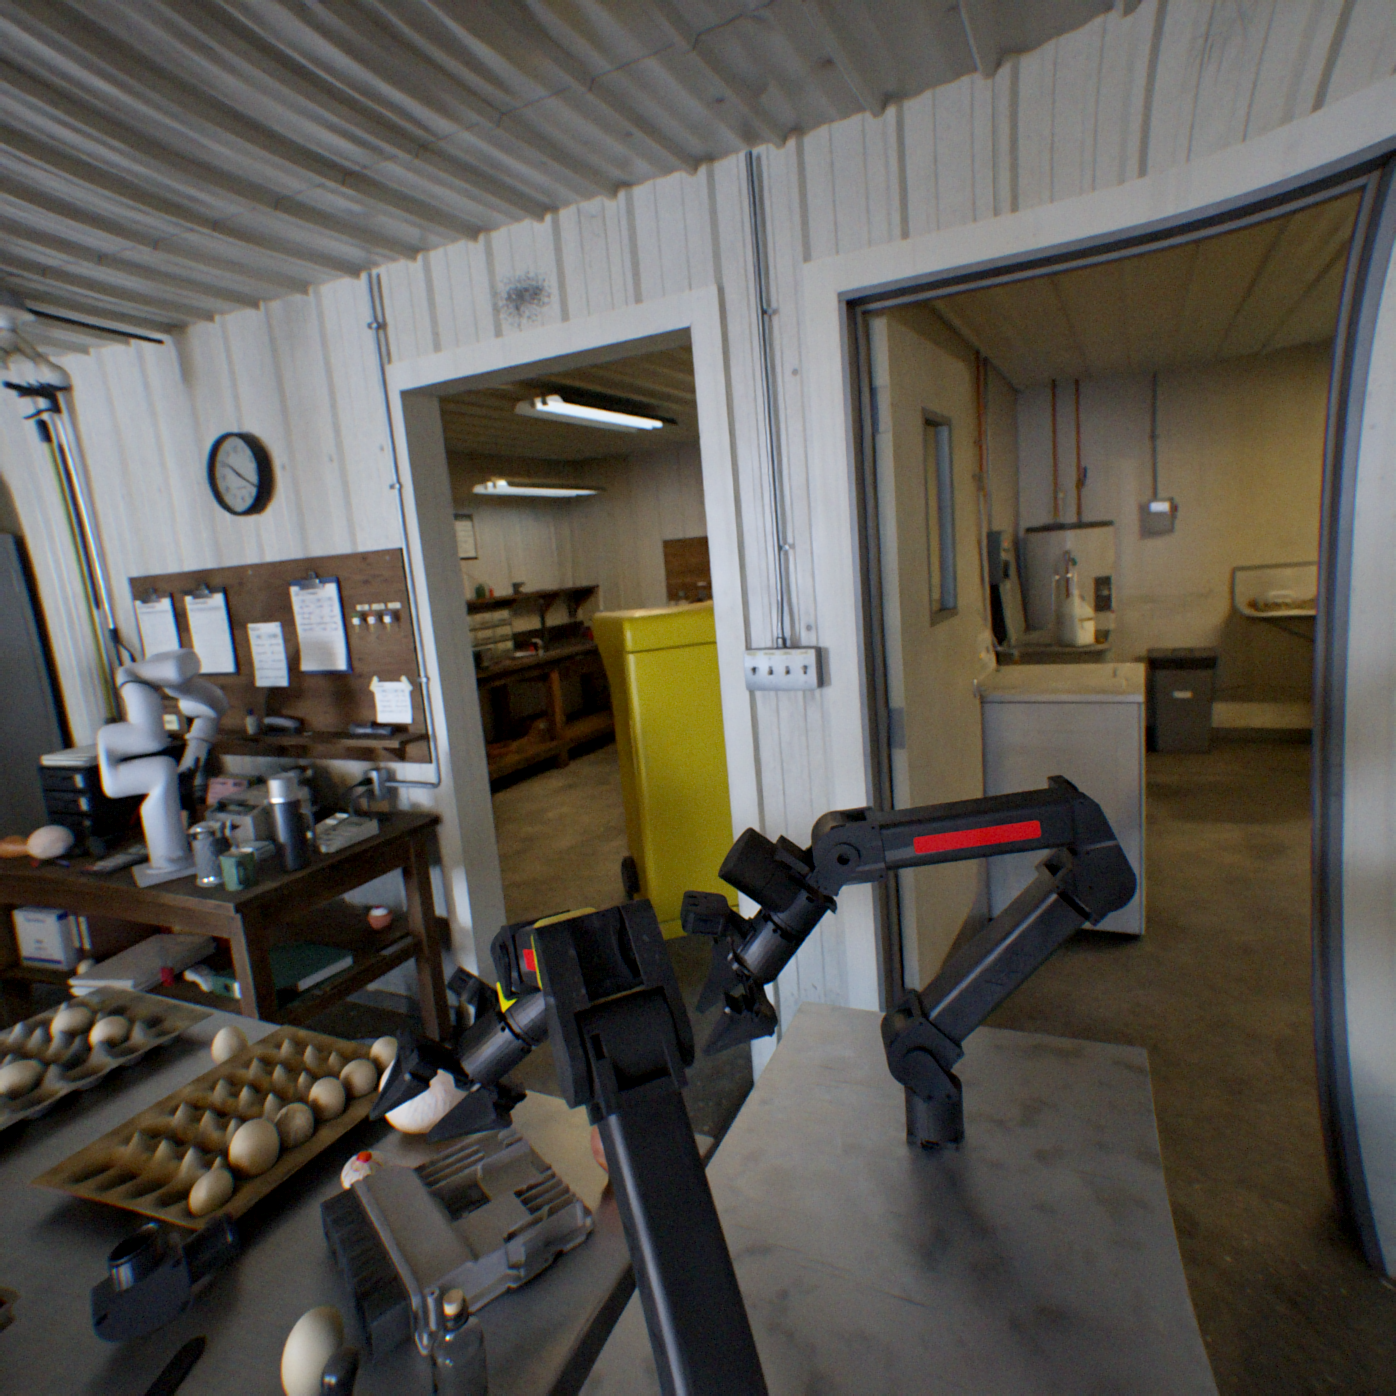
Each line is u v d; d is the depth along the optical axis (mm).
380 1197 893
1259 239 3060
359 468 2744
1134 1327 711
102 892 2432
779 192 2004
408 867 2764
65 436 3314
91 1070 1254
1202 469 5475
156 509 3242
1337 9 1556
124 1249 848
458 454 6461
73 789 2873
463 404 4607
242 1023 1361
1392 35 1549
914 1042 887
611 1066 553
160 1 1459
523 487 5943
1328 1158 1902
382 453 2695
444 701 2745
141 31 1554
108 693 3512
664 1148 542
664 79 1692
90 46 1586
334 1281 851
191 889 2305
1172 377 5460
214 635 3145
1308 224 3008
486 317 2431
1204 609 5609
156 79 1653
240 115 1741
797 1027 1160
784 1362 693
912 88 1810
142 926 2848
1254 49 1605
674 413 5571
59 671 3700
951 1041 885
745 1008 853
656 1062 569
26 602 3611
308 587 2864
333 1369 656
